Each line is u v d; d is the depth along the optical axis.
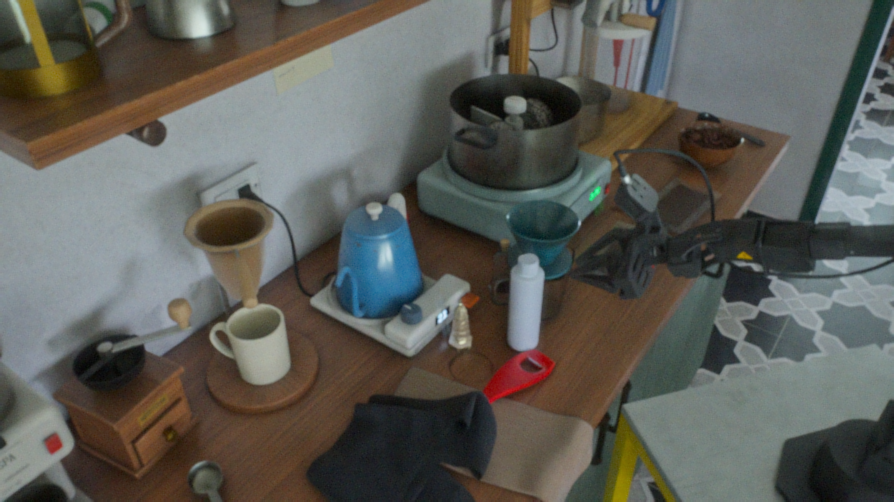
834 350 2.402
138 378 0.941
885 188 3.227
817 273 2.735
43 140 0.617
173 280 1.101
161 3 0.781
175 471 0.957
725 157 1.547
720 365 2.348
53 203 0.898
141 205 1.006
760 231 0.849
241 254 0.923
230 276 0.945
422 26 1.395
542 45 1.837
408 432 0.977
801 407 1.085
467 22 1.519
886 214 3.058
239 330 1.068
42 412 0.719
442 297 1.166
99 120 0.653
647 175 1.573
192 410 1.042
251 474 0.953
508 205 1.291
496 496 0.925
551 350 1.138
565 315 1.205
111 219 0.974
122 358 0.953
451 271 1.302
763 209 2.872
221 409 1.043
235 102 1.080
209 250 0.893
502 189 1.301
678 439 1.038
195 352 1.137
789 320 2.522
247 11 0.879
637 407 1.086
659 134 1.728
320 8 0.888
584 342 1.153
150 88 0.696
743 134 1.689
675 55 2.769
